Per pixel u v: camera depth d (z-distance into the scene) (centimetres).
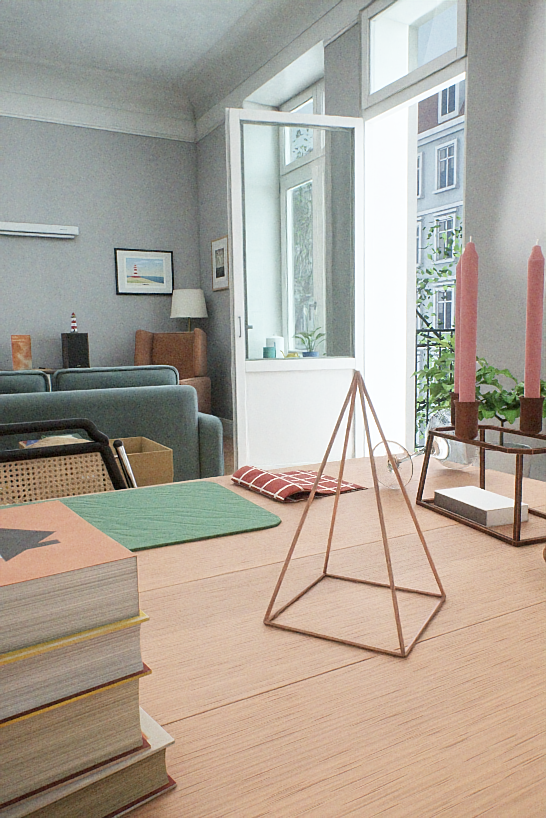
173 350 611.1
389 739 37.4
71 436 257.8
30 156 572.1
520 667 45.2
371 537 74.7
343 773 34.6
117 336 626.3
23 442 252.6
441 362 264.6
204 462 307.9
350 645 48.8
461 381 77.3
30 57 537.0
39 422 134.6
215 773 34.8
